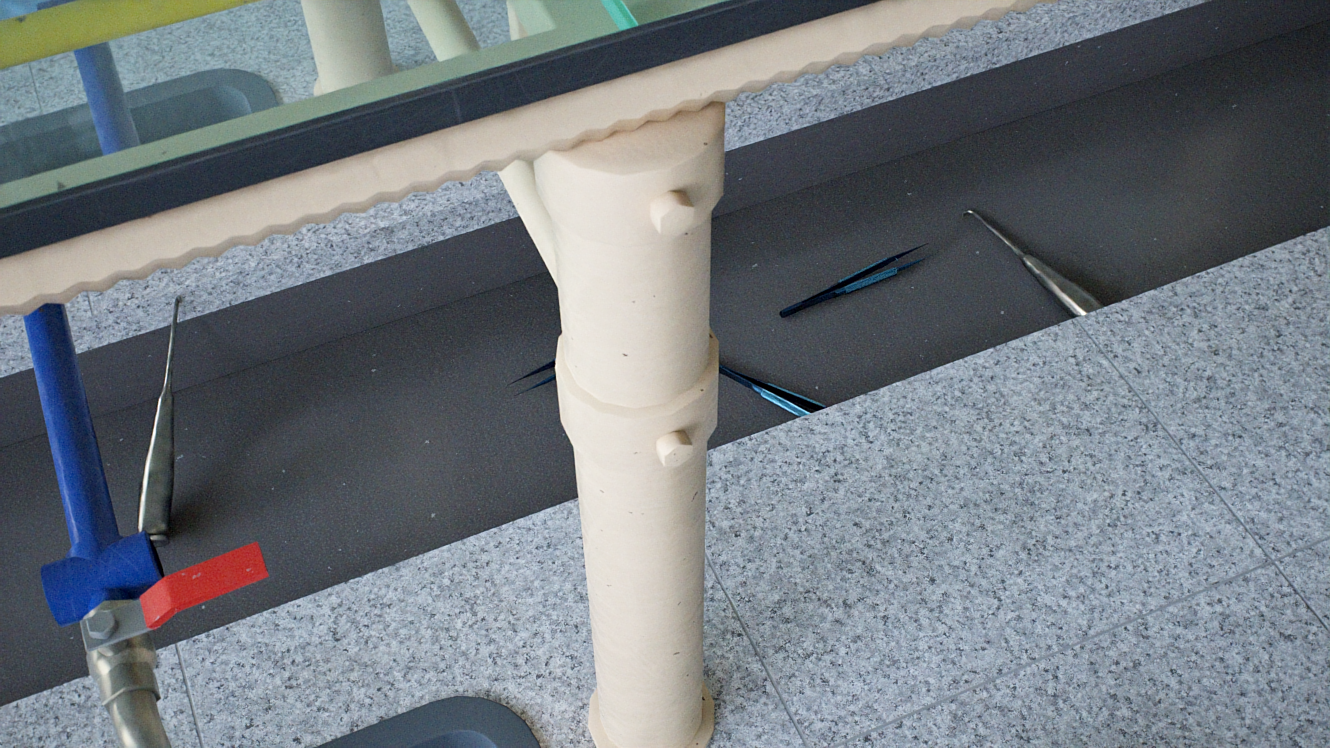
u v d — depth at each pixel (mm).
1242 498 901
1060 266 1159
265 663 845
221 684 837
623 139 468
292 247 1050
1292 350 973
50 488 1046
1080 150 1240
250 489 1042
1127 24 1230
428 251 1097
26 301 418
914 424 941
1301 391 952
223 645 853
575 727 816
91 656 638
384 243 1073
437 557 887
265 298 1065
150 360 1064
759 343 1116
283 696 832
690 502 623
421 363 1110
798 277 1157
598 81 450
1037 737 807
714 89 467
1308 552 876
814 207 1205
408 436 1068
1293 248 1030
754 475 919
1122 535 886
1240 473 913
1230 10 1272
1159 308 998
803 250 1175
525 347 1118
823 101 1150
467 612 863
